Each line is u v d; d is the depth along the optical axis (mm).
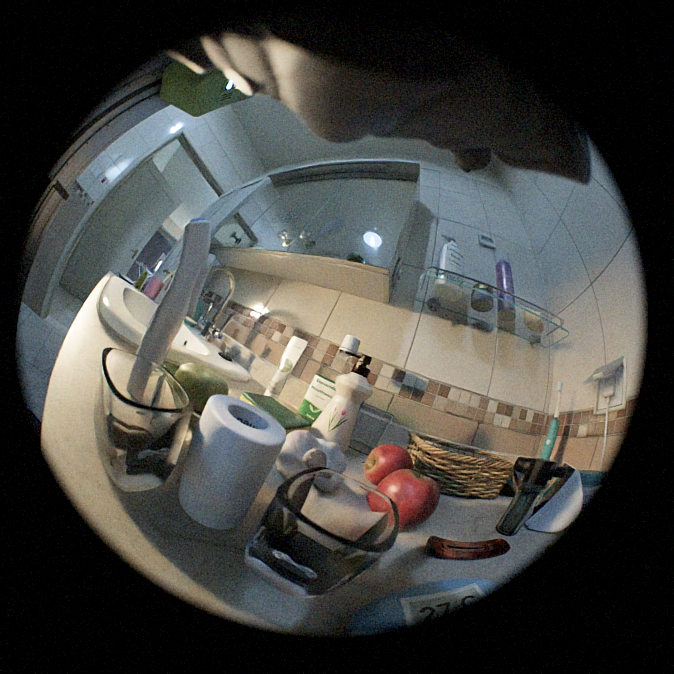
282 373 399
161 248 5404
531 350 313
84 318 80
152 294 507
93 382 51
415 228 620
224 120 922
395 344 459
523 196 447
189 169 1911
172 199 1641
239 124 1091
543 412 222
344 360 479
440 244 557
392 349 456
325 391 336
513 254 449
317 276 552
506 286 329
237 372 386
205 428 56
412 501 83
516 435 239
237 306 685
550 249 311
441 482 159
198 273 119
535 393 260
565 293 238
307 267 528
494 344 370
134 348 157
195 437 57
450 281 348
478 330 402
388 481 111
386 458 165
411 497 86
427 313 469
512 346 345
